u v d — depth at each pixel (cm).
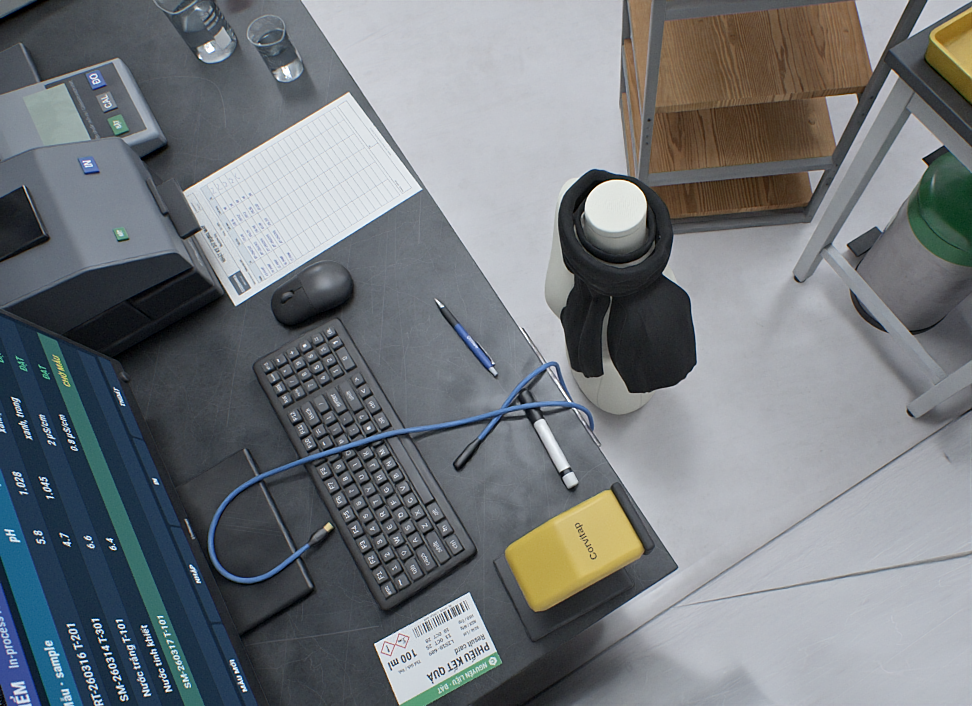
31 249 73.8
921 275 149.5
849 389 170.9
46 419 58.0
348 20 219.6
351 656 73.9
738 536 162.2
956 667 17.1
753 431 169.6
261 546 76.7
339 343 83.1
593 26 211.3
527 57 209.6
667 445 170.2
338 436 79.9
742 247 184.8
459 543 74.8
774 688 26.4
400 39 215.6
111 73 96.6
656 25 120.6
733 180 183.9
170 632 56.6
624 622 157.8
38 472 53.4
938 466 72.3
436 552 74.5
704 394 173.4
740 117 167.0
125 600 53.9
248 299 88.1
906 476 86.6
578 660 154.9
